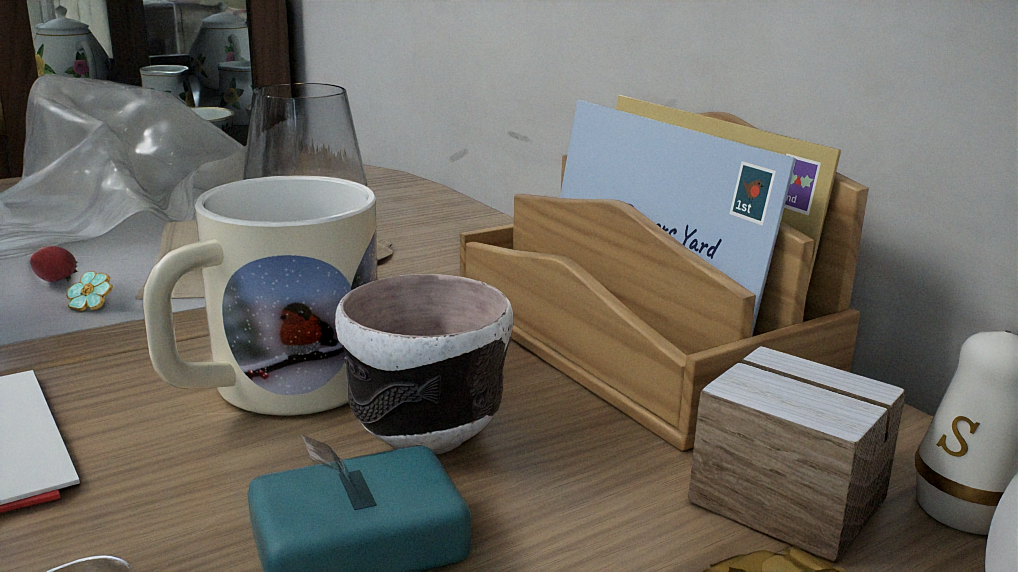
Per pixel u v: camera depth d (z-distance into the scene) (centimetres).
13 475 37.6
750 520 36.1
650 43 62.0
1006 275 44.2
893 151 48.1
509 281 51.7
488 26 78.3
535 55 73.3
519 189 78.7
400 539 32.0
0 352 49.5
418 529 32.2
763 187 43.5
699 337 44.3
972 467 35.3
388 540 31.9
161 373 40.2
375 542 31.7
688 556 34.7
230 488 38.2
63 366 48.1
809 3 50.8
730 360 41.2
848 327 45.2
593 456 41.1
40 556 34.0
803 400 35.4
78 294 55.0
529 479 39.3
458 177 87.2
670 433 41.8
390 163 99.1
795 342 43.3
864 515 35.9
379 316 42.7
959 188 45.4
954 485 35.8
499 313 41.4
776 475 34.9
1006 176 43.3
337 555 31.2
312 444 41.5
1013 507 27.8
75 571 31.9
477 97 81.8
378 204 76.7
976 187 44.6
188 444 41.3
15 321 53.2
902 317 49.4
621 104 56.0
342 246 41.6
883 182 48.9
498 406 40.8
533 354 50.6
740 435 35.4
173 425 42.8
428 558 32.7
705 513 37.3
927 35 45.4
